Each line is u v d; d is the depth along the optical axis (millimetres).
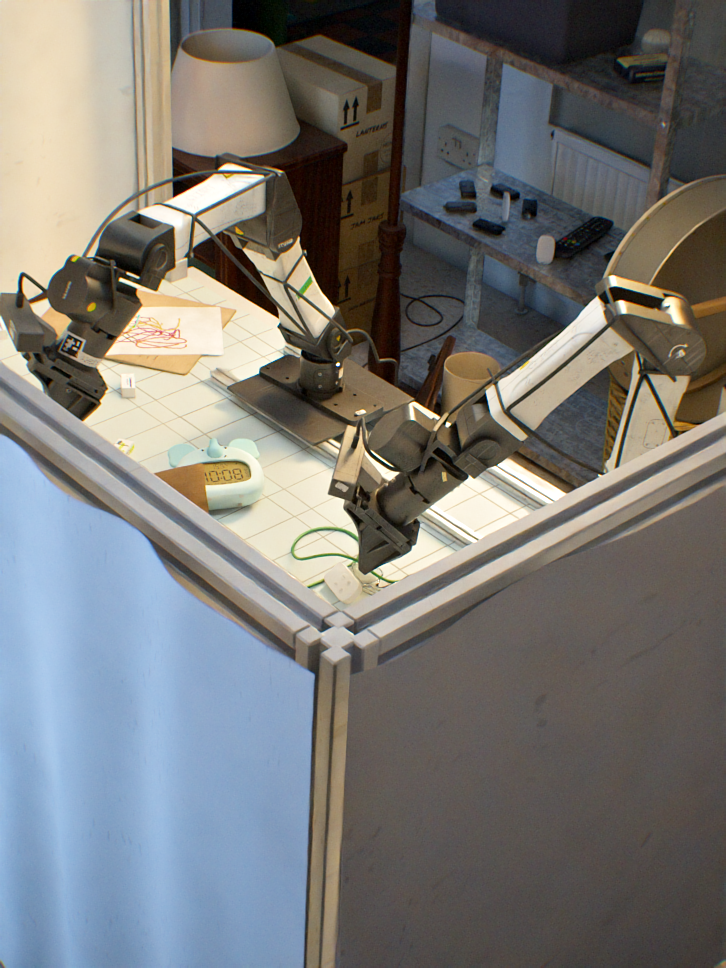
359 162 4271
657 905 1678
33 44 2689
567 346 2073
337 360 2582
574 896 1526
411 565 2367
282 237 2334
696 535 1354
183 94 4000
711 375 3685
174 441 2585
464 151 4716
